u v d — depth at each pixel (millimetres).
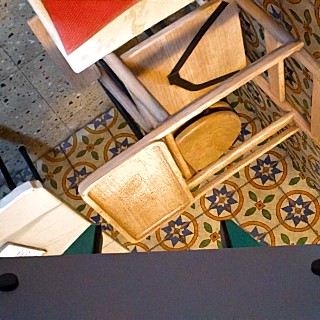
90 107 2092
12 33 1531
